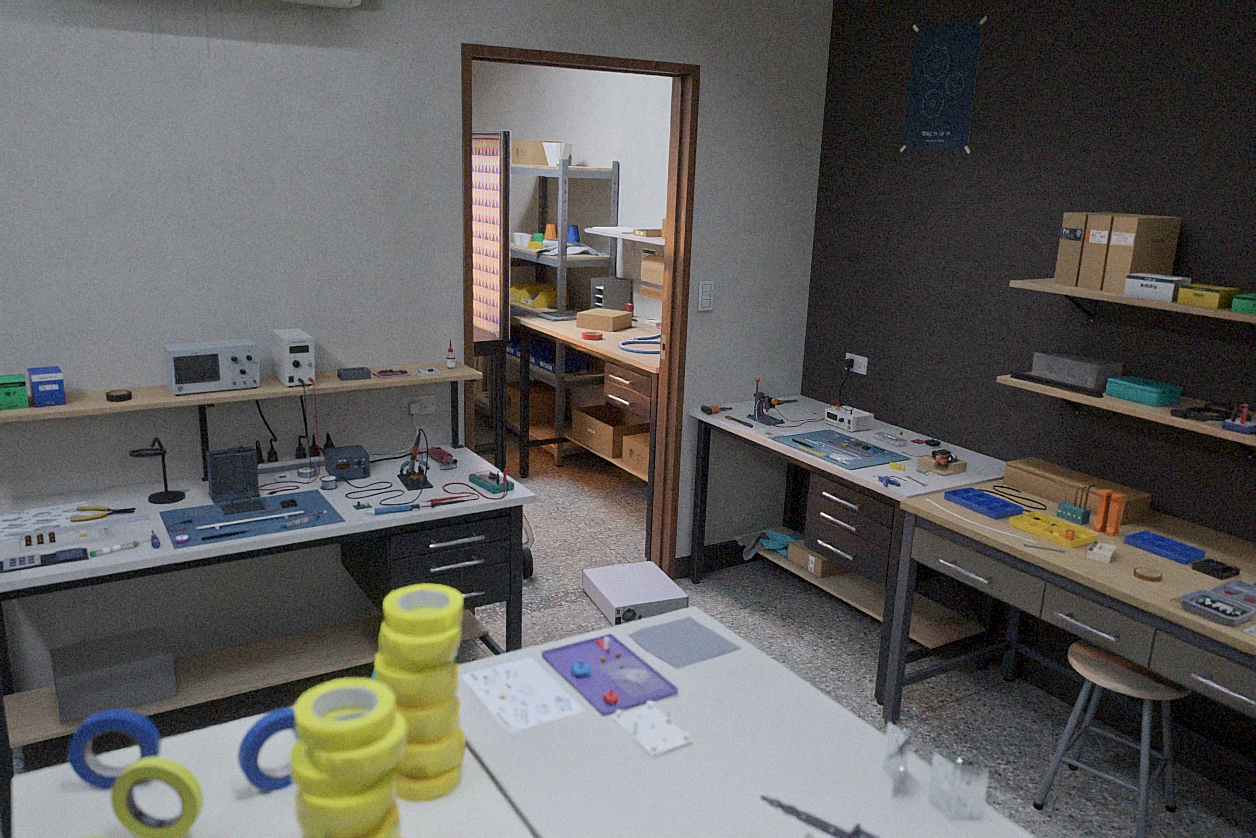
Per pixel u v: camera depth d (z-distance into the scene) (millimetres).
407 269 3273
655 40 3548
